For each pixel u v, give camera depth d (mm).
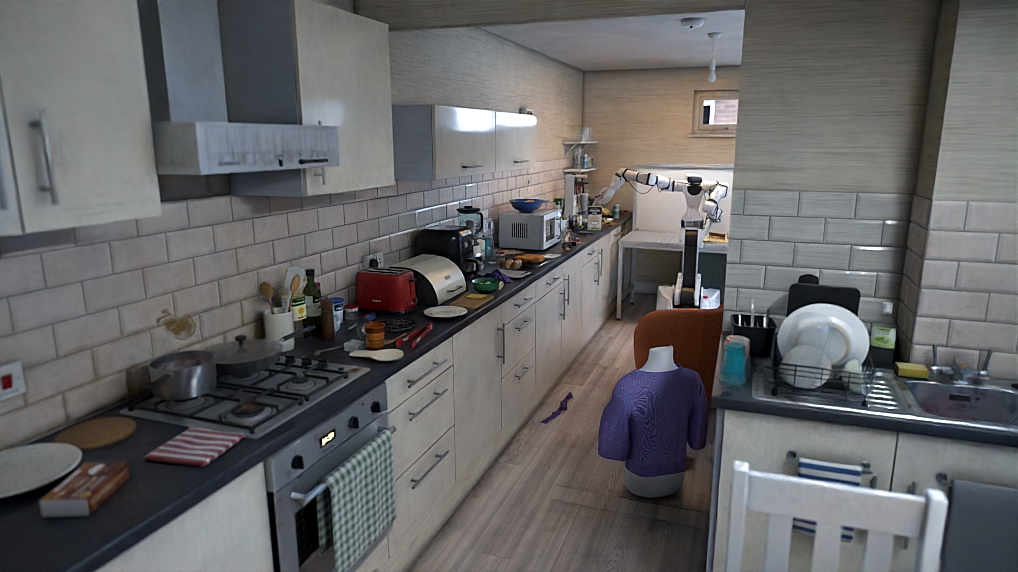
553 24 4173
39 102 1381
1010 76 2009
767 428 2035
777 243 2568
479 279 3465
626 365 4984
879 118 2370
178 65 1870
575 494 3177
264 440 1751
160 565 1449
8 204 1337
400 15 2917
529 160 4479
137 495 1481
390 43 3312
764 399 2024
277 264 2623
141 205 1632
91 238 1863
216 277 2317
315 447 1920
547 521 2953
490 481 3297
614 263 6349
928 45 2275
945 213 2134
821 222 2498
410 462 2559
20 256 1686
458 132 3363
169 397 1898
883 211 2419
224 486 1591
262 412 1910
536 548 2758
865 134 2395
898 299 2466
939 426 1849
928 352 2235
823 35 2376
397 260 3525
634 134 6986
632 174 5557
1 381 1644
